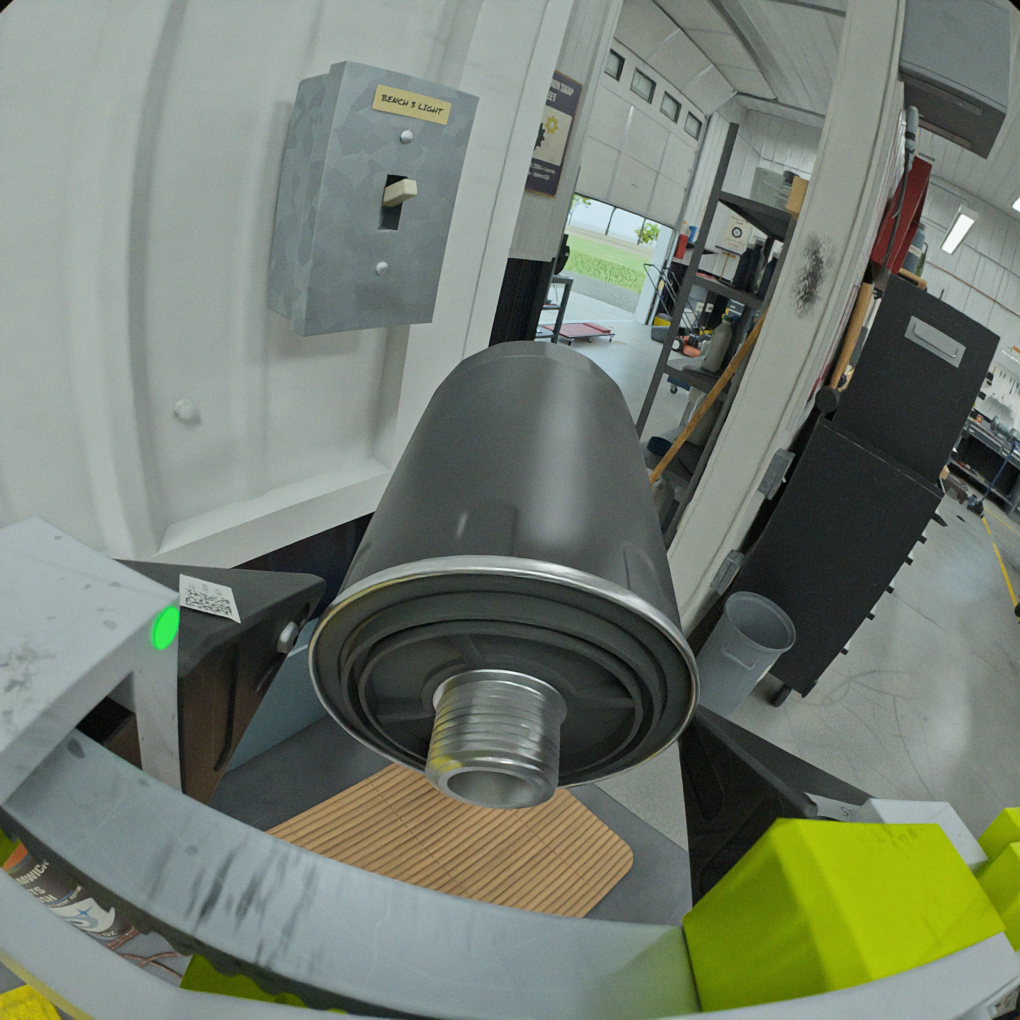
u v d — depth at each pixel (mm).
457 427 121
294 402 281
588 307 7539
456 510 92
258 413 262
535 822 361
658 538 111
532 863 331
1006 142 2500
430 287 233
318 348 274
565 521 90
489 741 82
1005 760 1536
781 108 5624
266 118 170
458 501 94
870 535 1284
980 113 532
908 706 1797
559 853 341
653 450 1987
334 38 164
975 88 479
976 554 3580
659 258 6908
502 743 82
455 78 211
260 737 346
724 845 73
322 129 152
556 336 4843
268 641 75
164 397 214
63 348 159
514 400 126
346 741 388
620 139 4658
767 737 1576
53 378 161
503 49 212
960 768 1500
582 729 107
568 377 143
